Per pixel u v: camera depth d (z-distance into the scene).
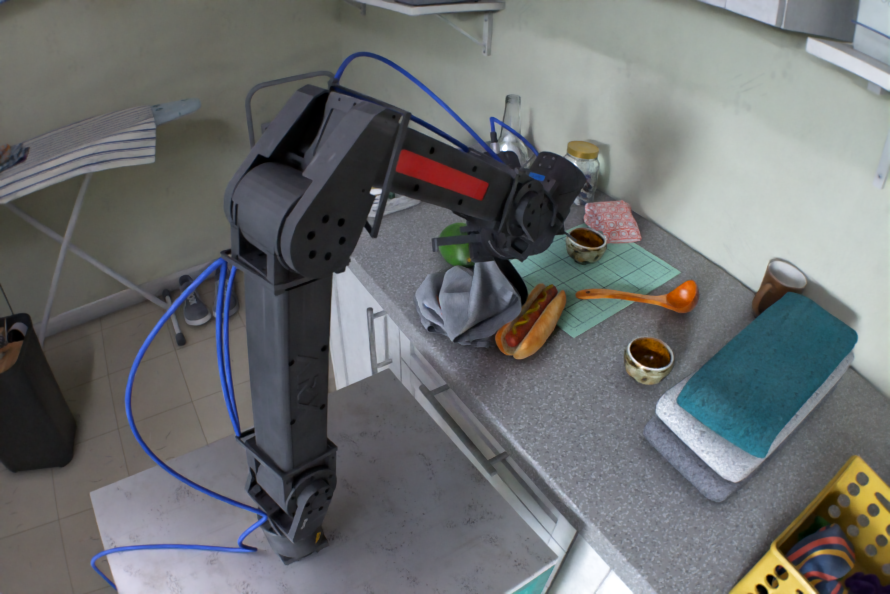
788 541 0.543
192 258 2.366
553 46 1.195
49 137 1.617
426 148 0.402
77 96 1.686
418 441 0.671
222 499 0.464
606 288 0.933
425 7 1.172
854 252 0.734
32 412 1.408
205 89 1.977
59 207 1.874
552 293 0.851
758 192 0.878
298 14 1.997
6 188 1.377
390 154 0.378
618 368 0.790
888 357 0.714
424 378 0.999
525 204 0.524
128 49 1.705
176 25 1.758
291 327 0.384
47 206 1.839
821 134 0.722
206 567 0.520
